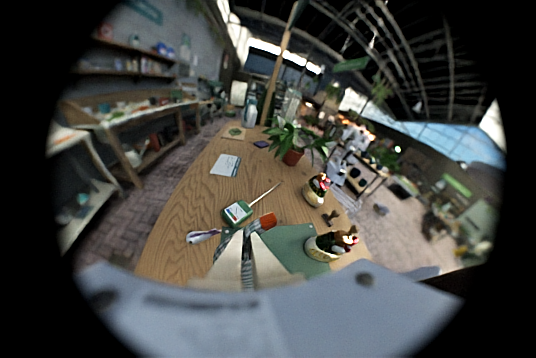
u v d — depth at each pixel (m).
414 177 5.532
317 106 14.895
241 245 0.071
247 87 6.869
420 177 5.060
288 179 0.464
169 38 0.856
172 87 1.551
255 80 6.602
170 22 0.662
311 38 3.139
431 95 2.525
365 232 1.406
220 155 0.450
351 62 1.794
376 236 1.374
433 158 4.162
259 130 0.929
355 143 1.995
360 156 2.218
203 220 0.219
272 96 1.016
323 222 0.325
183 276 0.117
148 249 0.118
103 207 0.444
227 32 2.824
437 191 3.717
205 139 2.261
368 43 2.165
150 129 1.321
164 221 0.174
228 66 4.570
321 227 0.307
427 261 0.946
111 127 0.382
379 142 8.615
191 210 0.225
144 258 0.103
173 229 0.172
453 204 2.539
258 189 0.364
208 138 2.341
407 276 0.282
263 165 0.492
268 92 0.894
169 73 1.189
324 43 3.323
